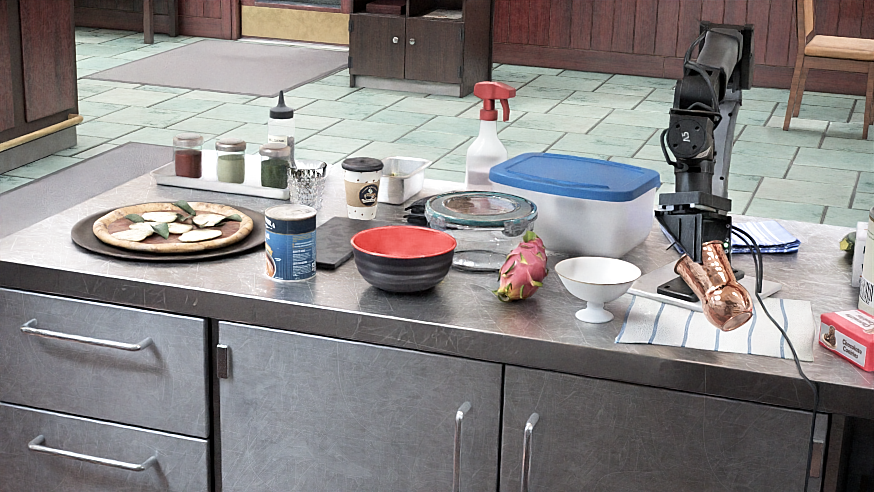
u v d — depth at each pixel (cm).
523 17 952.4
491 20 887.9
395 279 239.1
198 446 252.8
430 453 237.9
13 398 263.3
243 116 790.6
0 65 647.2
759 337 228.4
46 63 680.9
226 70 913.5
